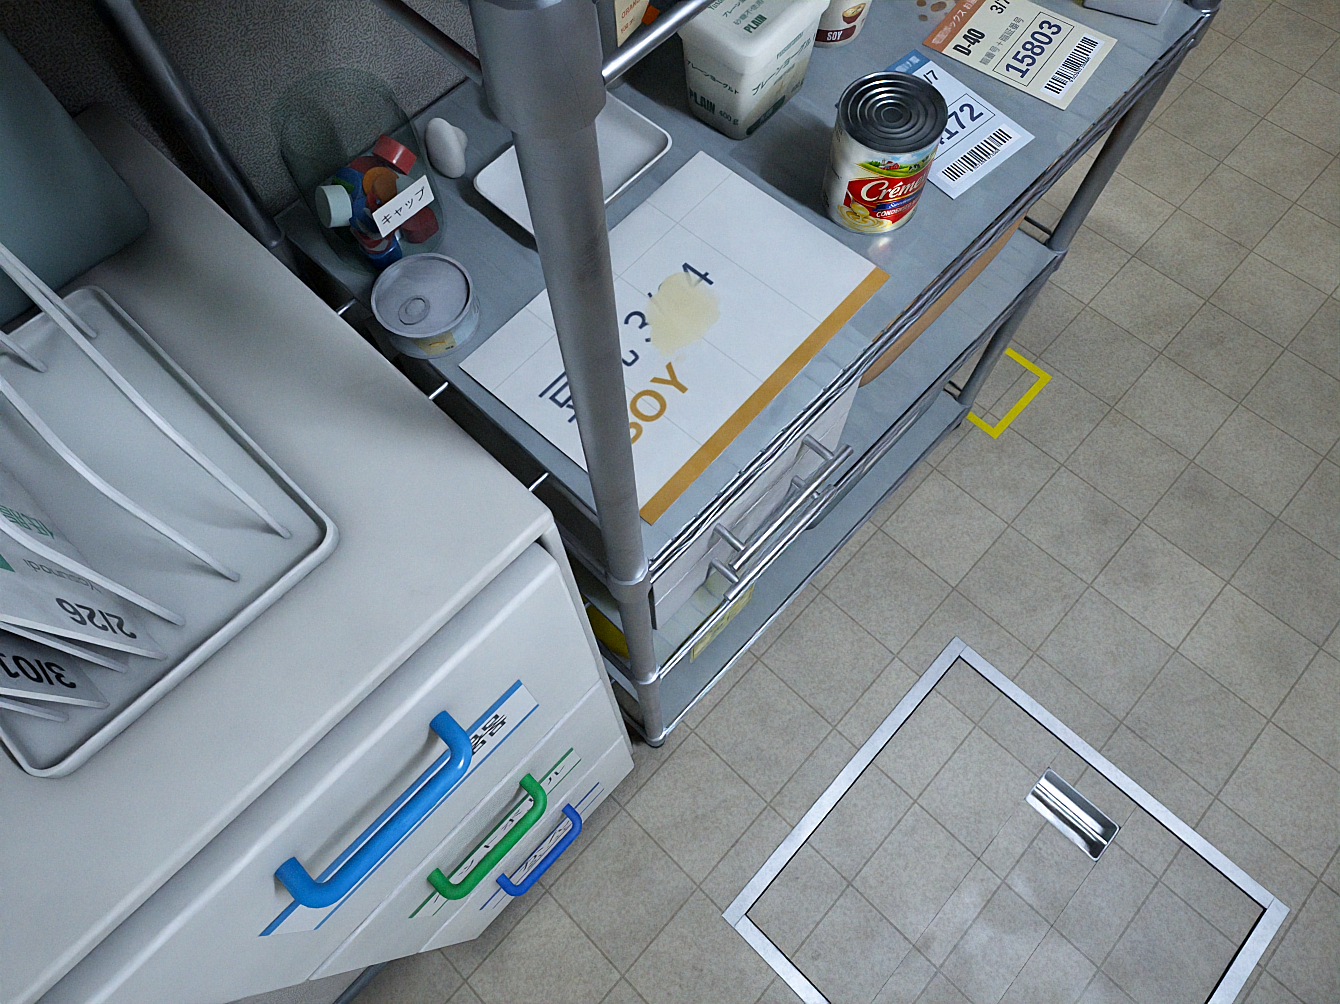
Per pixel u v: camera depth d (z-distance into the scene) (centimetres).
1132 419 156.3
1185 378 159.4
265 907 49.5
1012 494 150.9
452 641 47.4
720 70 71.8
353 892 60.8
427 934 92.4
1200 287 167.0
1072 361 161.1
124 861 41.1
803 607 143.5
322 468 48.9
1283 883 126.9
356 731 45.6
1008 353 162.0
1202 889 126.7
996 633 141.4
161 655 44.0
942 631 141.7
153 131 65.0
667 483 64.3
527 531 47.3
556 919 126.0
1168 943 124.1
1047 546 147.1
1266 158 178.8
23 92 44.9
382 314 67.7
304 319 52.8
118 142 58.4
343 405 50.4
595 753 97.9
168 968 44.7
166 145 66.3
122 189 51.9
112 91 61.2
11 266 38.2
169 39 61.8
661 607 87.9
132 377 50.9
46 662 42.0
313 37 69.4
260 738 43.2
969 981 122.4
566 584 57.4
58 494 48.0
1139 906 125.9
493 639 48.9
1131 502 150.0
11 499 45.5
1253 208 174.0
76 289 52.1
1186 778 132.5
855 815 130.9
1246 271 168.2
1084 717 136.1
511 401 67.2
